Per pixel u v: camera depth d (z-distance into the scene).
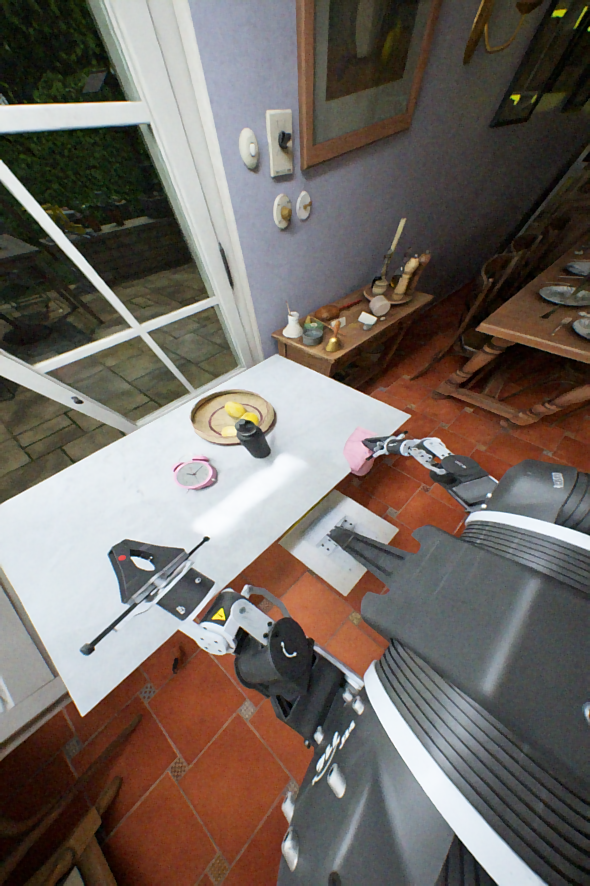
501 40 0.688
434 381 1.823
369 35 0.476
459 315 2.358
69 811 0.745
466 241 1.680
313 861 0.092
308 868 0.091
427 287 1.851
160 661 0.941
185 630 0.238
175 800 0.752
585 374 1.222
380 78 0.546
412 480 1.358
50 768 0.794
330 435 0.738
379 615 0.183
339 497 0.864
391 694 0.129
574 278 1.227
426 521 1.226
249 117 0.451
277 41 0.404
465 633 0.118
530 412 1.347
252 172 0.520
